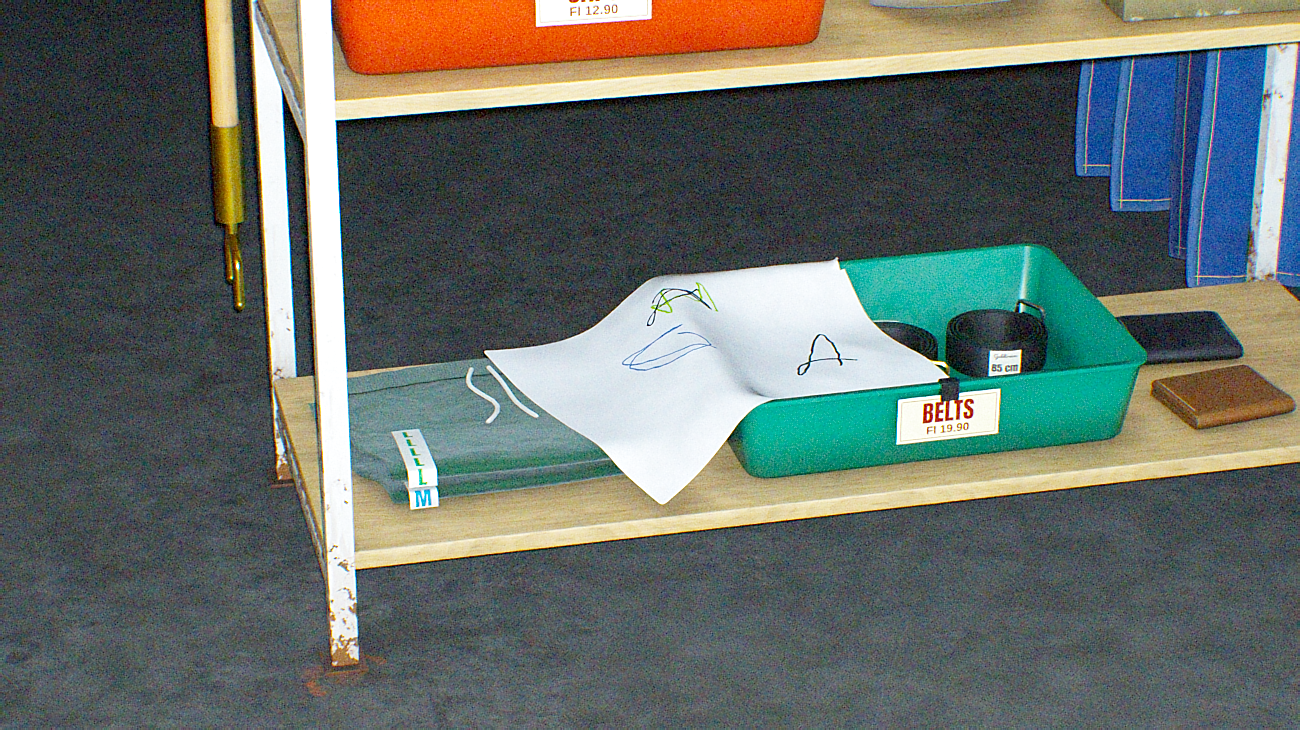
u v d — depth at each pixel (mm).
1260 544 3040
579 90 2634
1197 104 3447
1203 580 2974
